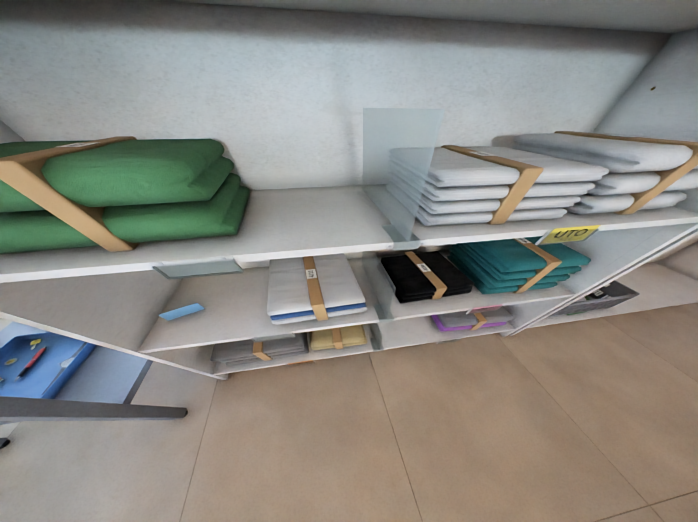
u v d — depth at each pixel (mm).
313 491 630
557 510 602
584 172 327
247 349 762
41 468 667
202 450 704
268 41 350
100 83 359
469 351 993
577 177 332
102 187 244
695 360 962
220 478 651
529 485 641
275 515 592
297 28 343
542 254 586
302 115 440
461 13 338
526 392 851
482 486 639
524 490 633
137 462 679
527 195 350
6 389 608
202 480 647
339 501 614
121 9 304
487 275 652
